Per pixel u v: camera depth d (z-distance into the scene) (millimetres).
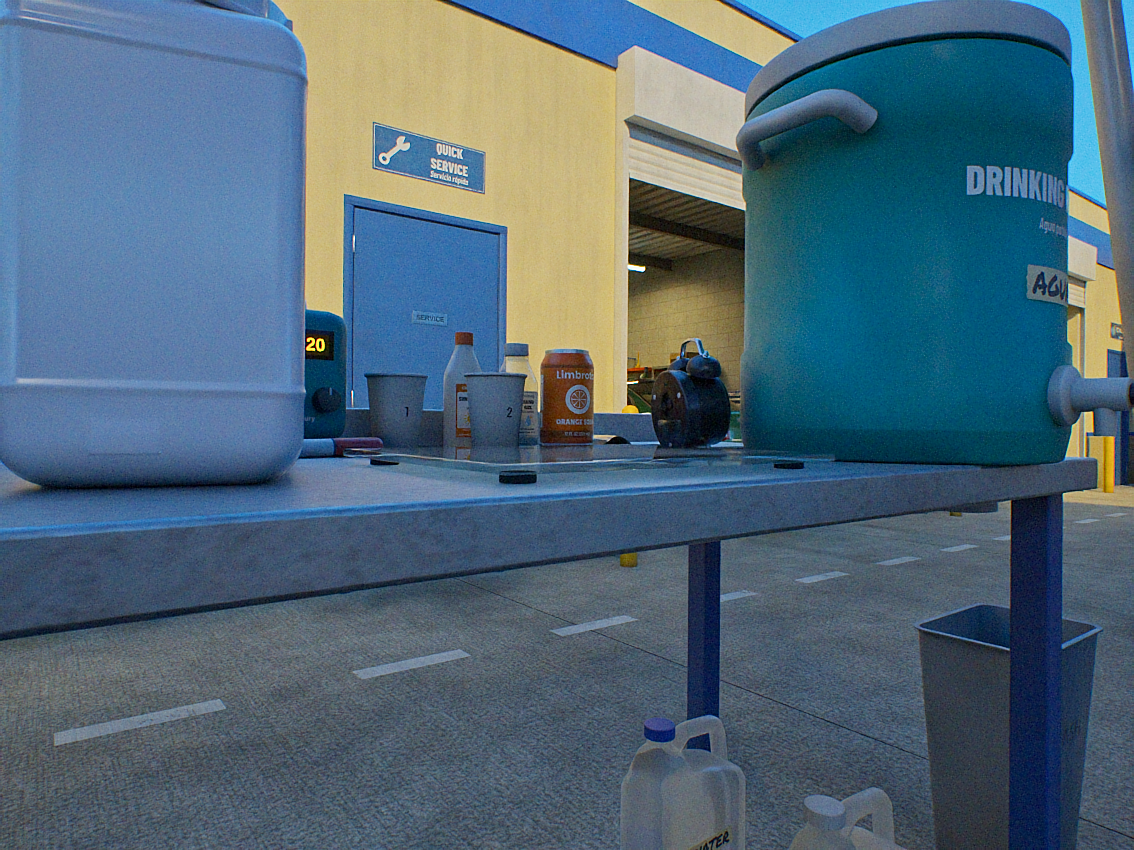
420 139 4082
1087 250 9910
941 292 610
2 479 387
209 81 341
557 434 838
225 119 344
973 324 608
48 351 317
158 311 333
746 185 769
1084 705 1508
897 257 621
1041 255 623
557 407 839
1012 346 607
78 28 320
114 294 326
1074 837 1524
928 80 610
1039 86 616
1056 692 794
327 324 764
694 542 399
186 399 338
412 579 297
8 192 312
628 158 4928
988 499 621
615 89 4968
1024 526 800
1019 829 802
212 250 342
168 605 242
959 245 609
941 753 1497
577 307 4775
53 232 318
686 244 10035
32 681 2506
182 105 337
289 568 266
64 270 319
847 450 641
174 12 337
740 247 9674
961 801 1469
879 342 623
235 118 345
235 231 345
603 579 4219
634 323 11664
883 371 621
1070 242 9529
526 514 330
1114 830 1638
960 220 609
